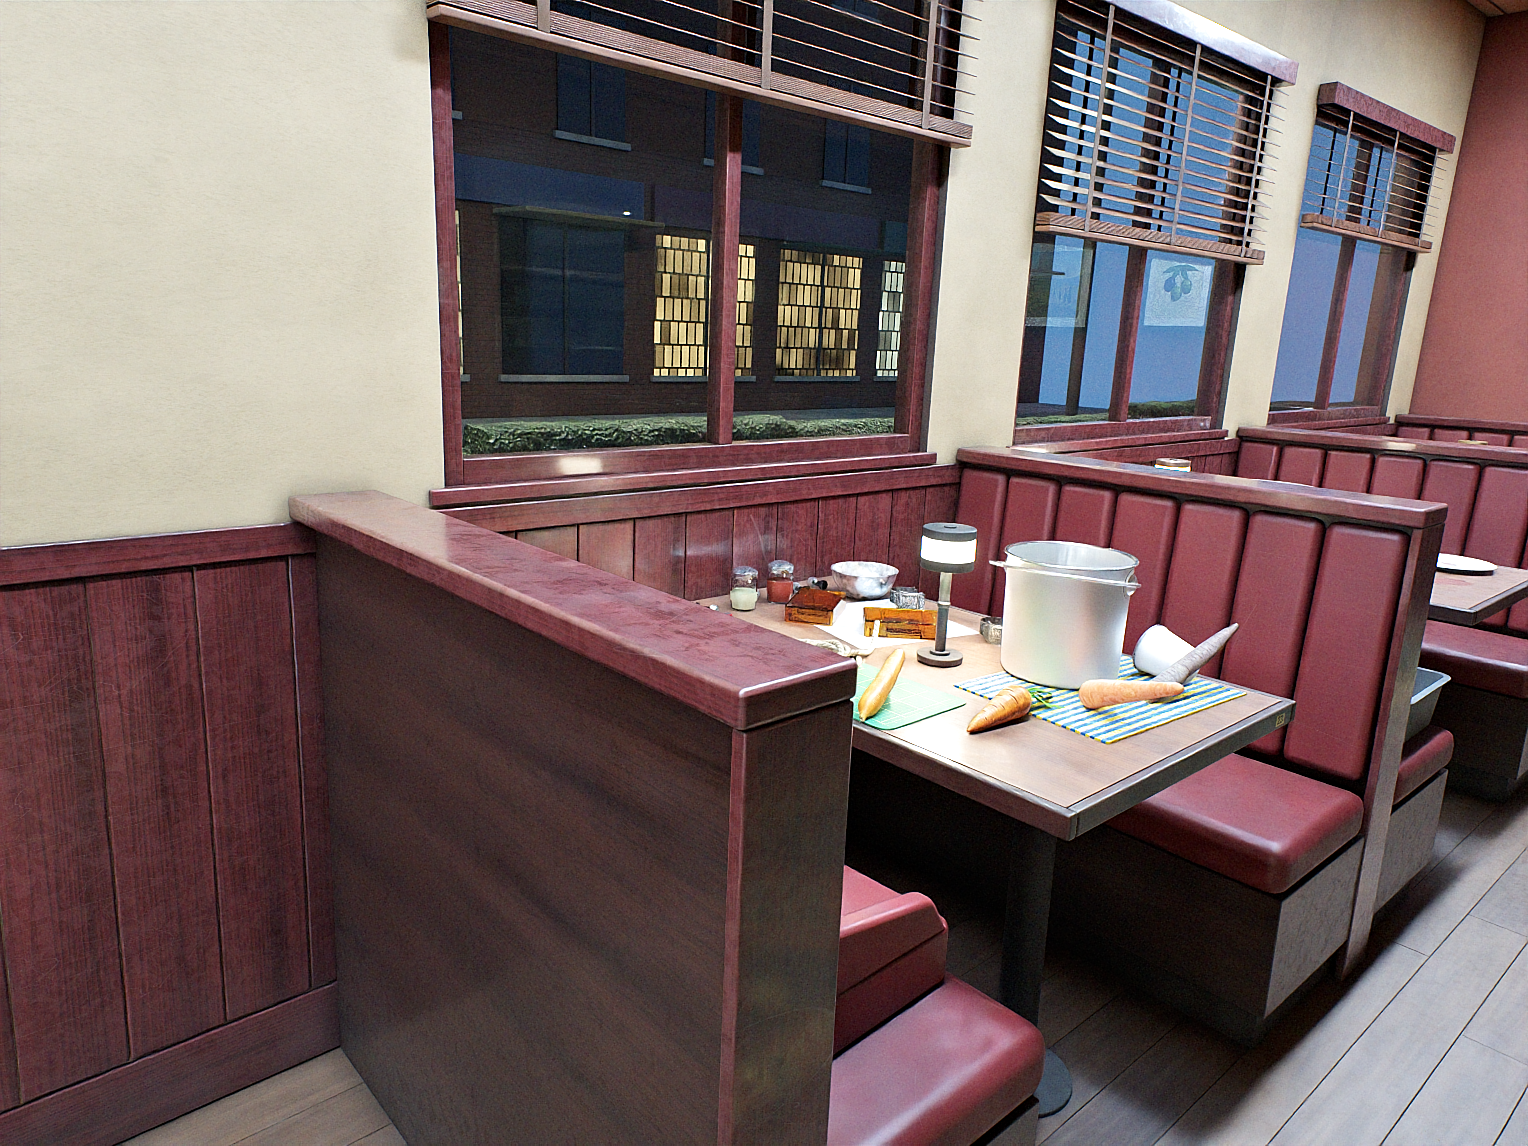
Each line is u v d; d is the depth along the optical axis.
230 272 1.589
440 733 1.449
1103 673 1.828
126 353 1.519
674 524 2.255
